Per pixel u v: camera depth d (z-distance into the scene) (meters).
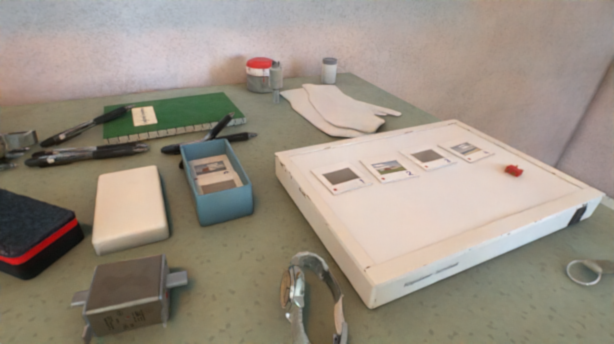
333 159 0.391
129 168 0.420
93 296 0.229
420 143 0.435
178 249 0.307
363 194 0.334
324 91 0.684
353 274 0.267
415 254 0.265
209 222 0.333
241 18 0.691
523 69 1.172
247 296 0.267
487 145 0.438
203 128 0.510
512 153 0.421
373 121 0.541
